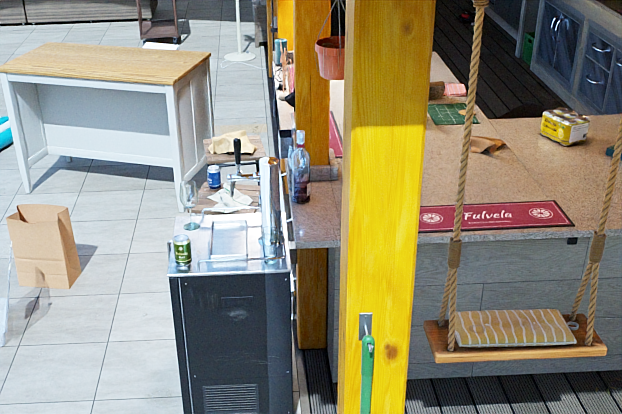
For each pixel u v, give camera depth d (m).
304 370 3.771
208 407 3.337
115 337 4.046
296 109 3.275
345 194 1.611
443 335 2.940
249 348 3.188
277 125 6.561
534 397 3.558
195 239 3.226
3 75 5.117
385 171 1.511
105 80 4.909
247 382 3.277
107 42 8.938
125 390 3.682
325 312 3.795
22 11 9.599
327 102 3.258
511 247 3.341
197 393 3.298
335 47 2.318
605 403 3.510
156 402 3.602
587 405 3.502
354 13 1.365
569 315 3.027
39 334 4.087
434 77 4.575
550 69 7.122
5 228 5.114
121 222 5.139
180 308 3.082
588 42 6.300
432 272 3.392
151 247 4.843
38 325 4.158
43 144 5.630
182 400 3.319
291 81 4.134
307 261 3.646
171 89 4.791
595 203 3.149
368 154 1.492
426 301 3.468
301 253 3.623
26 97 5.362
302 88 3.224
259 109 6.901
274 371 3.252
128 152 5.486
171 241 3.406
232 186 3.061
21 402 3.629
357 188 1.527
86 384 3.727
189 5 10.398
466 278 3.413
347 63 1.489
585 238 3.330
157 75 4.851
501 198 3.211
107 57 5.219
